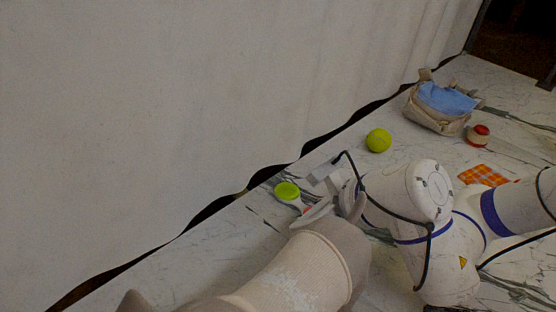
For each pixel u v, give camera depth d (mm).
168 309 644
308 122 996
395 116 1207
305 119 924
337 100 1039
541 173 593
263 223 814
